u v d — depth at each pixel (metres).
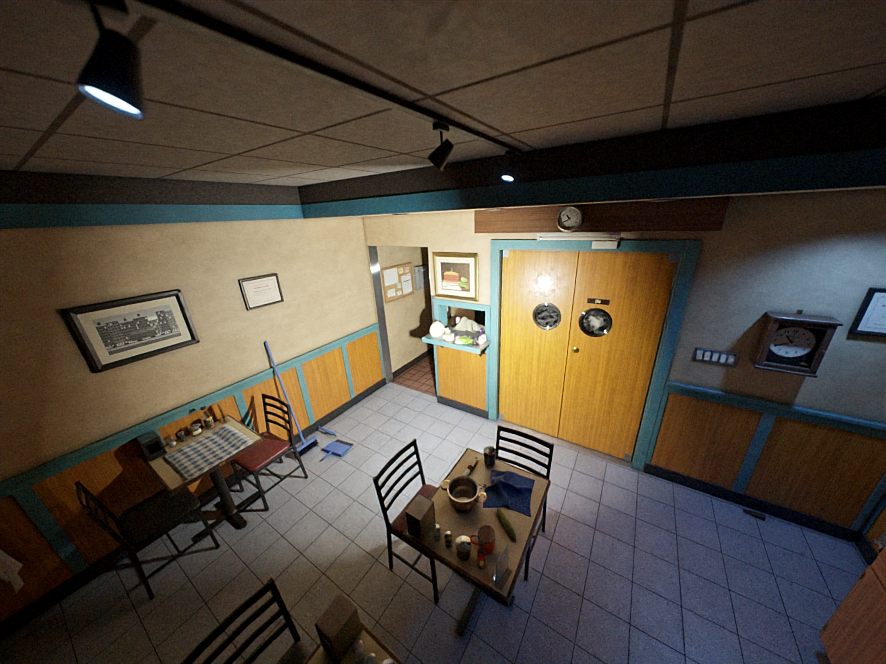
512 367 3.341
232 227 2.582
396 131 1.255
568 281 2.723
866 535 2.121
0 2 0.464
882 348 1.825
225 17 0.521
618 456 3.018
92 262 1.956
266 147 1.416
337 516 2.572
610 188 1.621
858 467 2.049
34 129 1.029
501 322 3.229
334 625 1.147
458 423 3.651
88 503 1.902
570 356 2.943
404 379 4.702
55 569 2.029
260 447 2.724
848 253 1.775
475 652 1.735
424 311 5.165
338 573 2.155
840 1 0.555
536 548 2.256
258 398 2.996
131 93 0.449
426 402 4.093
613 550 2.219
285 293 3.066
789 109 1.205
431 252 3.353
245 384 2.861
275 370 3.035
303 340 3.322
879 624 1.349
